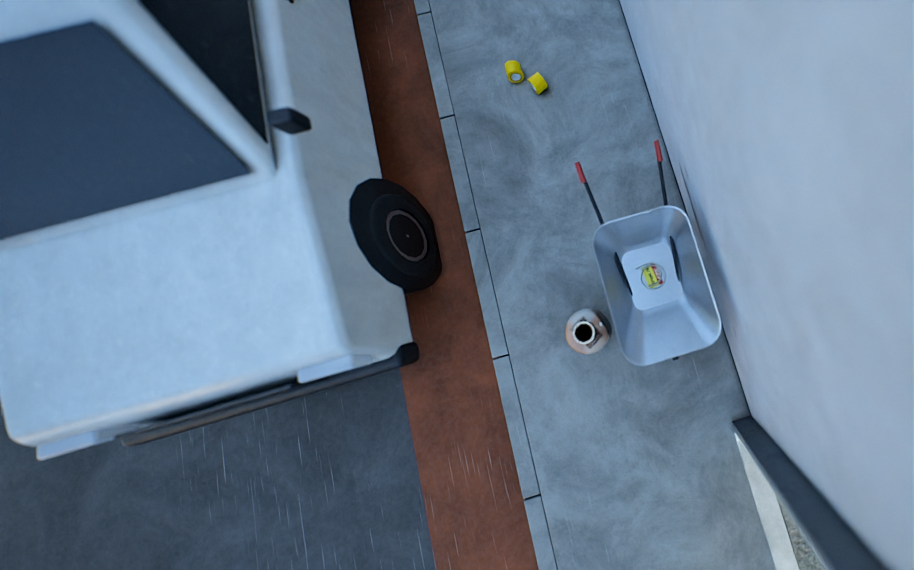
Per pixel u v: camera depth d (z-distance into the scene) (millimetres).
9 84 1232
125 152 1402
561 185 2497
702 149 1629
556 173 2511
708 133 1471
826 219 796
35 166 1370
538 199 2481
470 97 2594
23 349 1513
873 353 765
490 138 2547
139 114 1346
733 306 1907
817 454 1284
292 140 1626
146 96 1322
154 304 1541
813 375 1116
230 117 1448
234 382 1566
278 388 1617
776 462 1665
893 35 500
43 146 1342
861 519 1070
